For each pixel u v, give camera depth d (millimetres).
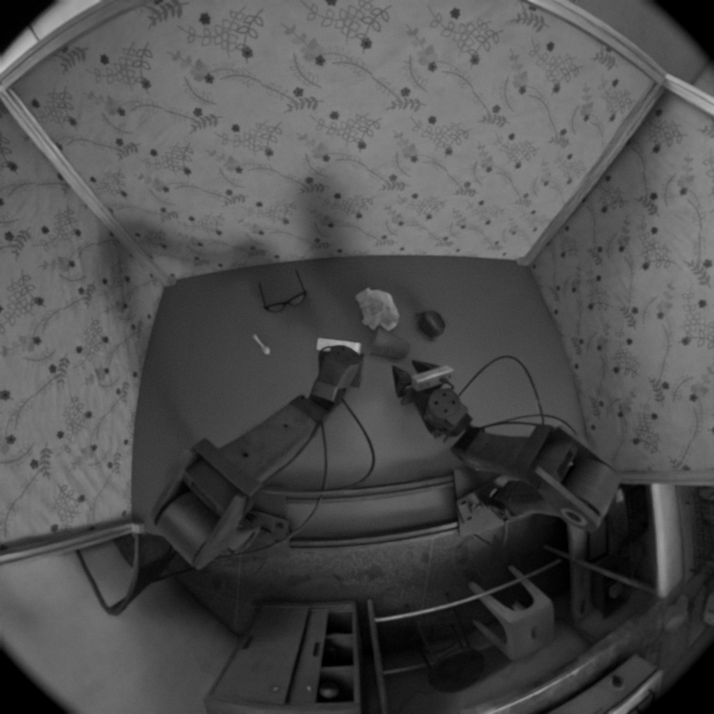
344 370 399
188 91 270
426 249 825
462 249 825
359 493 530
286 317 738
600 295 538
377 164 511
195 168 436
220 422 611
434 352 704
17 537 159
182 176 445
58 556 511
